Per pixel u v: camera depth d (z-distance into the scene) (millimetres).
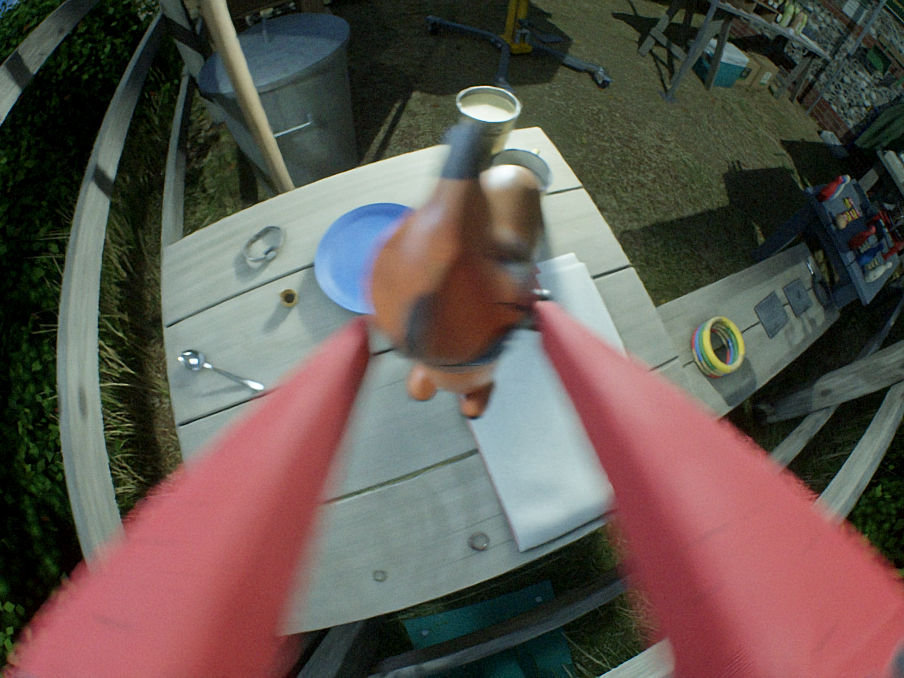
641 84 1786
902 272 1567
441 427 456
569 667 916
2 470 525
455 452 448
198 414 447
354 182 560
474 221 102
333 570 399
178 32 977
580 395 71
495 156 475
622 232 1397
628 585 692
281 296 482
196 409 449
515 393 464
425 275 90
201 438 438
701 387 769
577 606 680
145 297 1214
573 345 76
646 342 496
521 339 485
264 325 487
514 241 110
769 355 800
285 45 798
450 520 423
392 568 404
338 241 516
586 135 1580
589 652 940
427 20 1747
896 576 360
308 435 58
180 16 909
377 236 523
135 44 1256
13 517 496
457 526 422
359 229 524
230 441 52
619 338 487
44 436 806
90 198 527
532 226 172
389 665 655
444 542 415
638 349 493
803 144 1839
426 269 92
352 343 89
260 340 481
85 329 480
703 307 831
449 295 99
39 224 946
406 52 1750
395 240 104
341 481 433
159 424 1120
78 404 418
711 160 1612
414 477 438
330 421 69
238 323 487
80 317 470
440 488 435
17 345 756
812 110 2032
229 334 482
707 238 1429
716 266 1382
